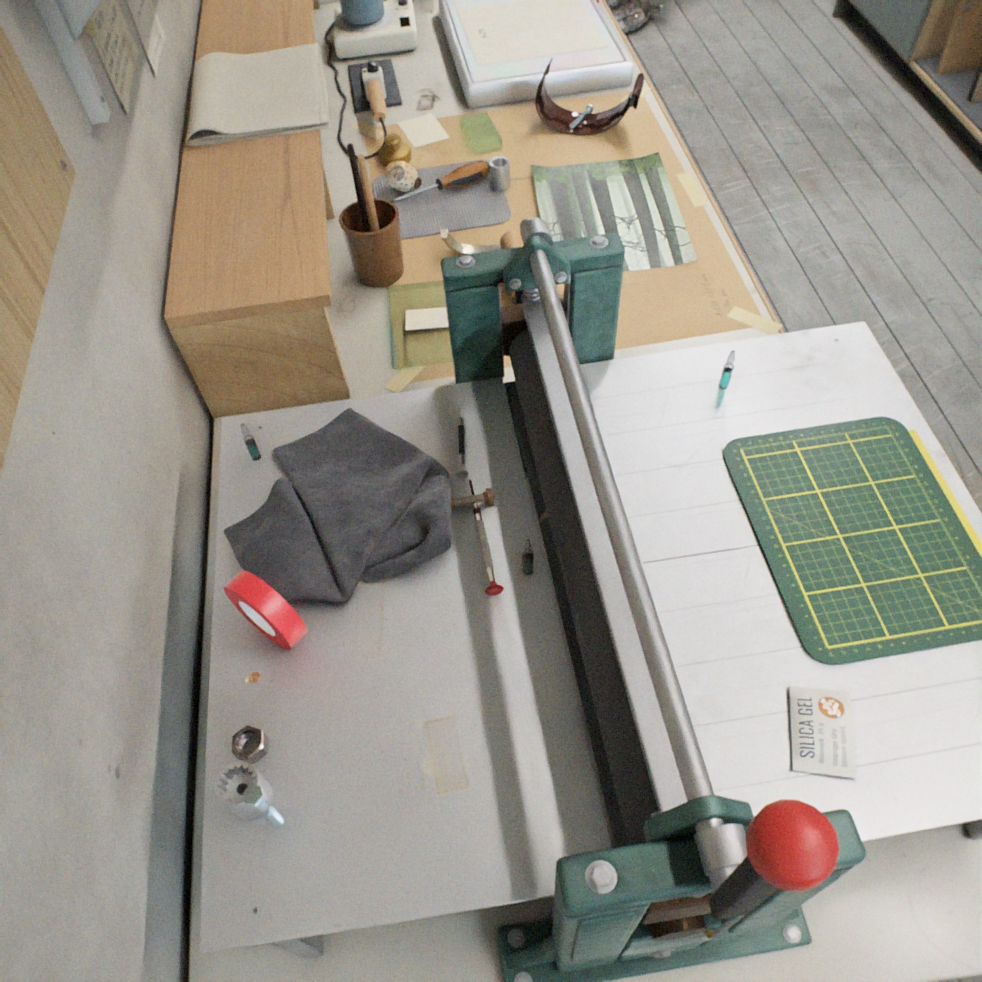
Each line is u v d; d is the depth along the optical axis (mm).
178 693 840
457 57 1529
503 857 596
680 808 457
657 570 723
